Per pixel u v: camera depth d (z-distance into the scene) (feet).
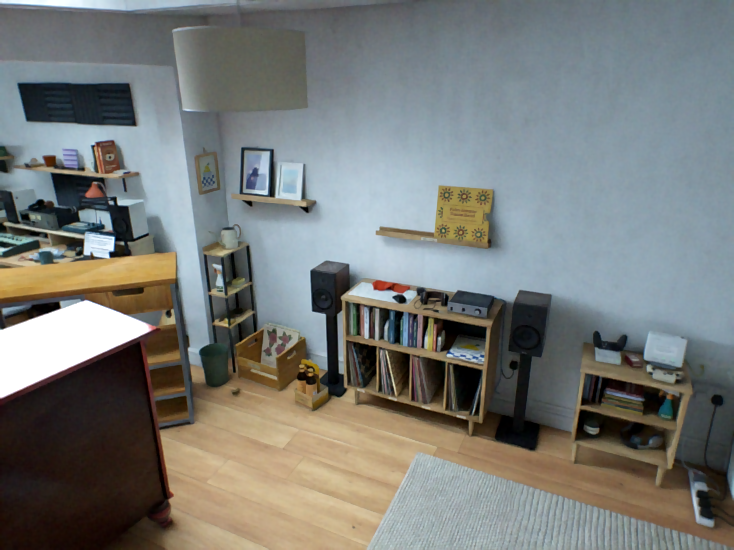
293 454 9.700
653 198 8.359
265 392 11.622
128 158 13.075
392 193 10.280
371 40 9.474
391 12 9.163
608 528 8.053
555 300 9.576
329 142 10.512
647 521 8.218
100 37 8.691
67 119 13.379
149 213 13.397
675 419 8.548
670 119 7.922
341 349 12.137
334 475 9.179
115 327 7.210
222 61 4.539
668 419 8.511
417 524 8.149
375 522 8.209
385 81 9.608
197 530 8.108
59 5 7.300
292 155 10.987
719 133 7.725
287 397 11.430
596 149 8.478
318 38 9.897
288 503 8.590
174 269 9.894
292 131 10.798
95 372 6.639
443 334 9.944
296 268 11.928
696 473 9.027
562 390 10.097
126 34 9.129
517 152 9.015
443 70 9.101
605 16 7.853
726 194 7.932
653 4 7.566
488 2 8.460
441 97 9.266
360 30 9.502
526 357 9.502
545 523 8.131
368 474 9.194
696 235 8.274
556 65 8.334
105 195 13.811
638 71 7.898
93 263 10.254
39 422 6.158
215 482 9.056
